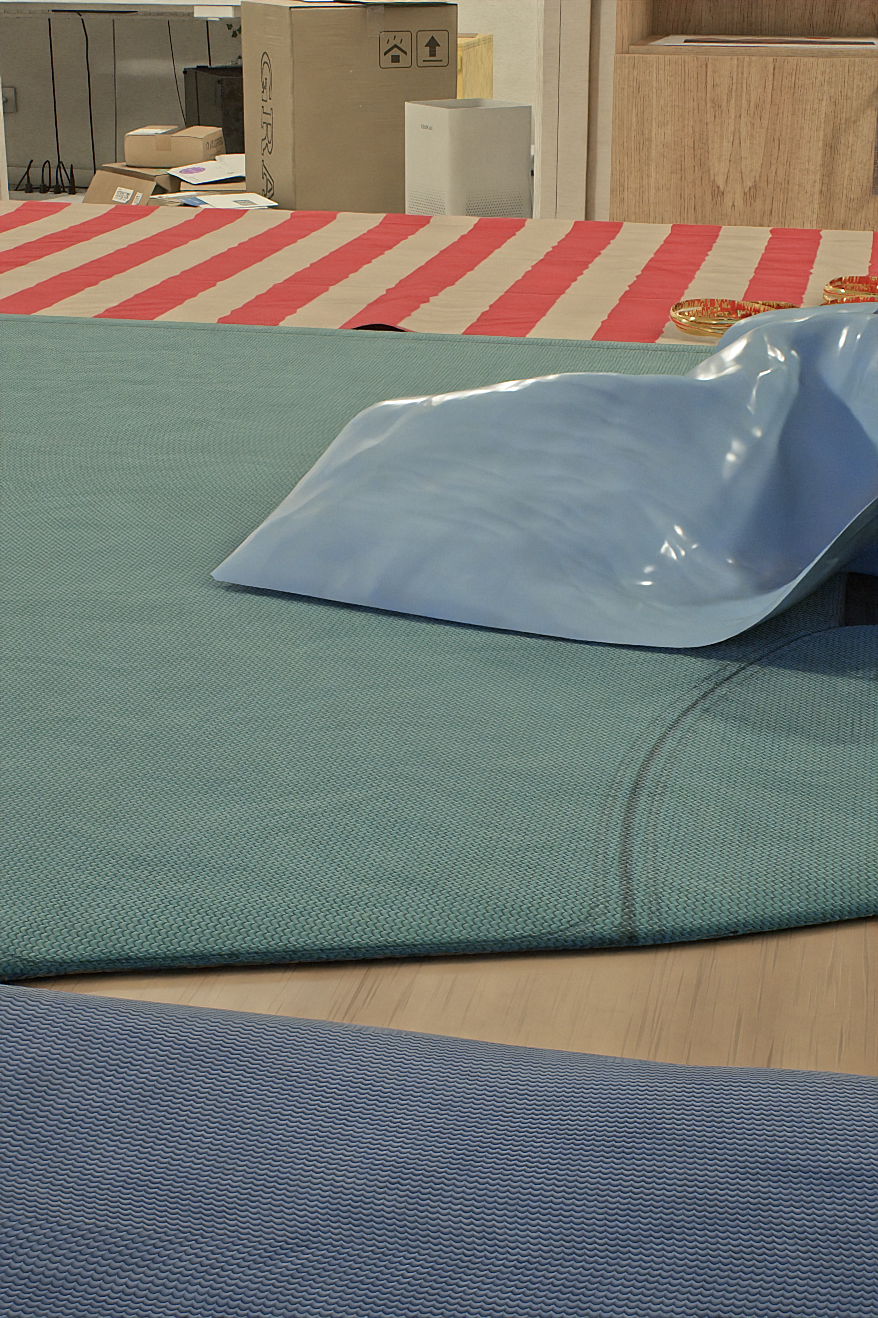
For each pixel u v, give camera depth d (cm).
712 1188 28.6
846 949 47.0
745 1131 29.7
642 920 47.5
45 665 63.0
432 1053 32.2
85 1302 27.0
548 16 306.5
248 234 148.4
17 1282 27.4
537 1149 29.6
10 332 112.1
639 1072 31.4
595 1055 32.2
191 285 128.3
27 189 709.1
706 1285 27.0
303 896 48.4
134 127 750.0
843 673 62.6
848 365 74.6
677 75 274.9
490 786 54.5
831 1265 27.1
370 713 59.4
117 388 99.2
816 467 74.2
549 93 310.2
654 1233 27.9
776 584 70.0
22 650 64.3
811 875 49.6
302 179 543.2
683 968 46.1
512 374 102.6
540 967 46.1
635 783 54.7
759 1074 31.3
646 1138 29.7
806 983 45.5
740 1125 29.9
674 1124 30.0
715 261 137.8
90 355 106.5
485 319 118.2
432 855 50.5
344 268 134.7
